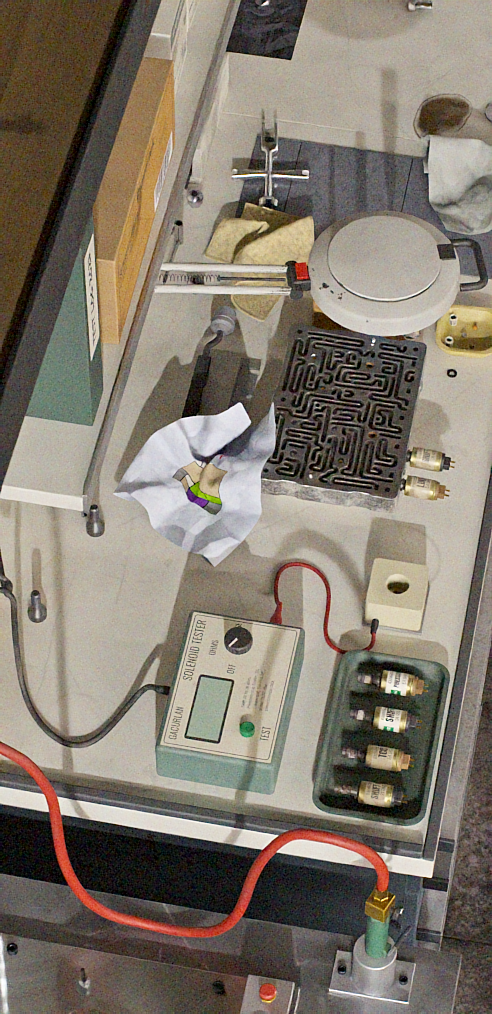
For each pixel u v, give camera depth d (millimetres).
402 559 3141
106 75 1202
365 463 3149
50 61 1214
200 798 2932
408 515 3183
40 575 3125
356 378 3239
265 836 2907
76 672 3038
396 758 2932
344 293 2883
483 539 3154
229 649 2949
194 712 2917
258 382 3315
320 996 2798
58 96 1199
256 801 2929
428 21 3747
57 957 2804
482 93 3652
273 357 3341
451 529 3170
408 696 3015
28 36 1225
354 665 3038
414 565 3079
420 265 2898
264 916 3124
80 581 3120
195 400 3270
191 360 3338
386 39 3722
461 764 3017
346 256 2906
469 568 3133
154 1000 2772
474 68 3685
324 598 3105
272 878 3044
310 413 3208
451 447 3250
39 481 2580
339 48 3709
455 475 3222
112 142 1230
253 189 3526
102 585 3116
